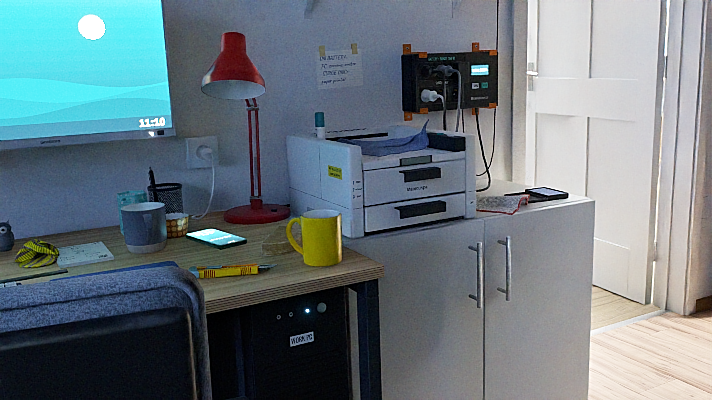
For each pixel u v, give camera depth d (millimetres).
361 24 1972
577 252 1904
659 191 2957
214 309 1147
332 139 1846
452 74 2051
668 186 2901
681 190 2862
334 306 1354
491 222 1734
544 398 1934
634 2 2926
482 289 1756
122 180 1719
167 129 1603
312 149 1678
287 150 1819
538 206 1840
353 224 1549
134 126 1564
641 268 3041
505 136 2299
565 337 1936
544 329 1890
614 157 3134
